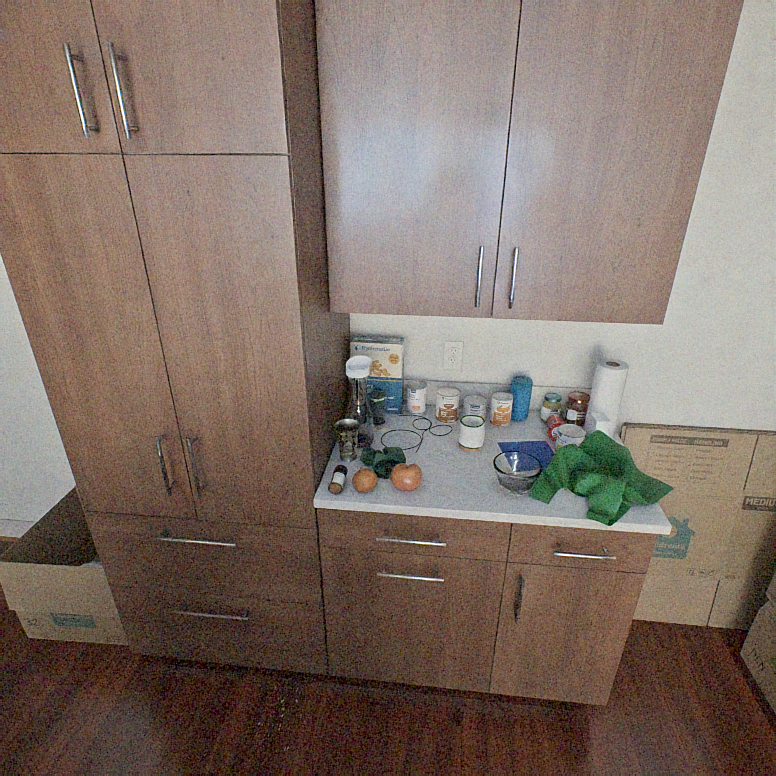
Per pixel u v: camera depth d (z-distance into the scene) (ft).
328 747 5.471
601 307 4.613
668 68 3.789
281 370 4.201
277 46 3.199
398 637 5.451
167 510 5.026
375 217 4.493
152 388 4.420
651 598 6.854
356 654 5.649
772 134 4.802
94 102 3.463
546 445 5.495
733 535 6.433
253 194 3.610
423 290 4.730
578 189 4.212
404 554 4.927
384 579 5.102
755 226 5.159
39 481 7.804
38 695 5.978
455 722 5.716
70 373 4.449
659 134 3.978
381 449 5.431
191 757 5.374
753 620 6.784
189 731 5.615
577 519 4.414
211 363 4.246
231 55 3.249
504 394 5.874
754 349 5.700
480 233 4.452
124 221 3.801
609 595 4.861
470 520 4.657
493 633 5.262
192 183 3.625
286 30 3.297
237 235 3.751
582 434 5.238
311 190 4.093
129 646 6.048
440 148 4.195
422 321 5.995
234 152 3.502
